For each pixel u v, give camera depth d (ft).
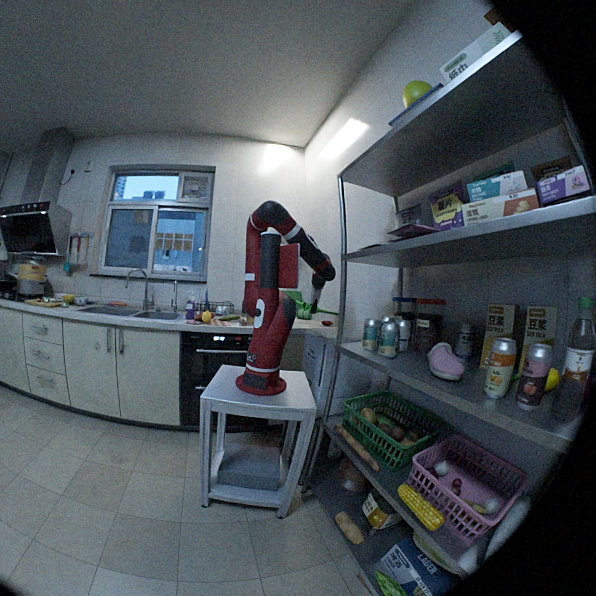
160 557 1.137
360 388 2.982
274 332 2.476
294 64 3.178
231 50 2.975
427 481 0.851
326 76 3.320
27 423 2.842
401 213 2.374
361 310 3.690
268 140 6.327
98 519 1.468
